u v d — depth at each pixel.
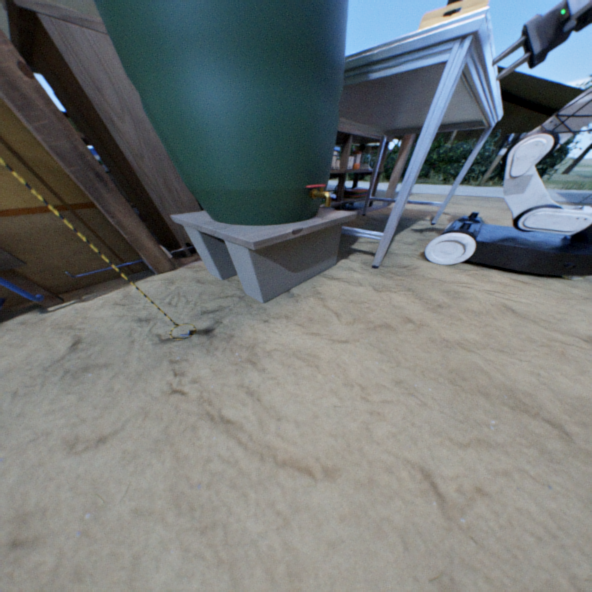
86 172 0.574
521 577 0.232
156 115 0.380
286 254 0.630
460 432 0.358
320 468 0.317
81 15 0.501
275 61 0.308
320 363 0.490
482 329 0.584
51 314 0.653
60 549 0.250
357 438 0.352
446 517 0.272
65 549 0.250
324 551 0.248
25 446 0.345
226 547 0.250
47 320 0.627
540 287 0.787
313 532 0.261
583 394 0.418
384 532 0.261
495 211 2.169
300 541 0.254
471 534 0.259
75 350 0.525
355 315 0.643
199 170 0.437
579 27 0.434
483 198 3.083
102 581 0.230
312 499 0.287
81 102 0.630
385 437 0.354
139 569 0.237
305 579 0.231
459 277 0.865
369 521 0.269
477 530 0.262
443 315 0.639
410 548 0.250
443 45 0.426
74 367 0.479
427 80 0.607
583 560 0.241
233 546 0.251
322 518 0.271
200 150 0.398
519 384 0.436
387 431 0.362
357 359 0.498
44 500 0.288
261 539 0.256
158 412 0.390
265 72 0.315
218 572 0.235
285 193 0.484
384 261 1.010
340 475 0.310
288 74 0.326
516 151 0.708
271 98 0.336
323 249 0.787
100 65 0.559
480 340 0.547
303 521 0.269
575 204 2.559
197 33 0.275
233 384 0.440
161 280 0.849
